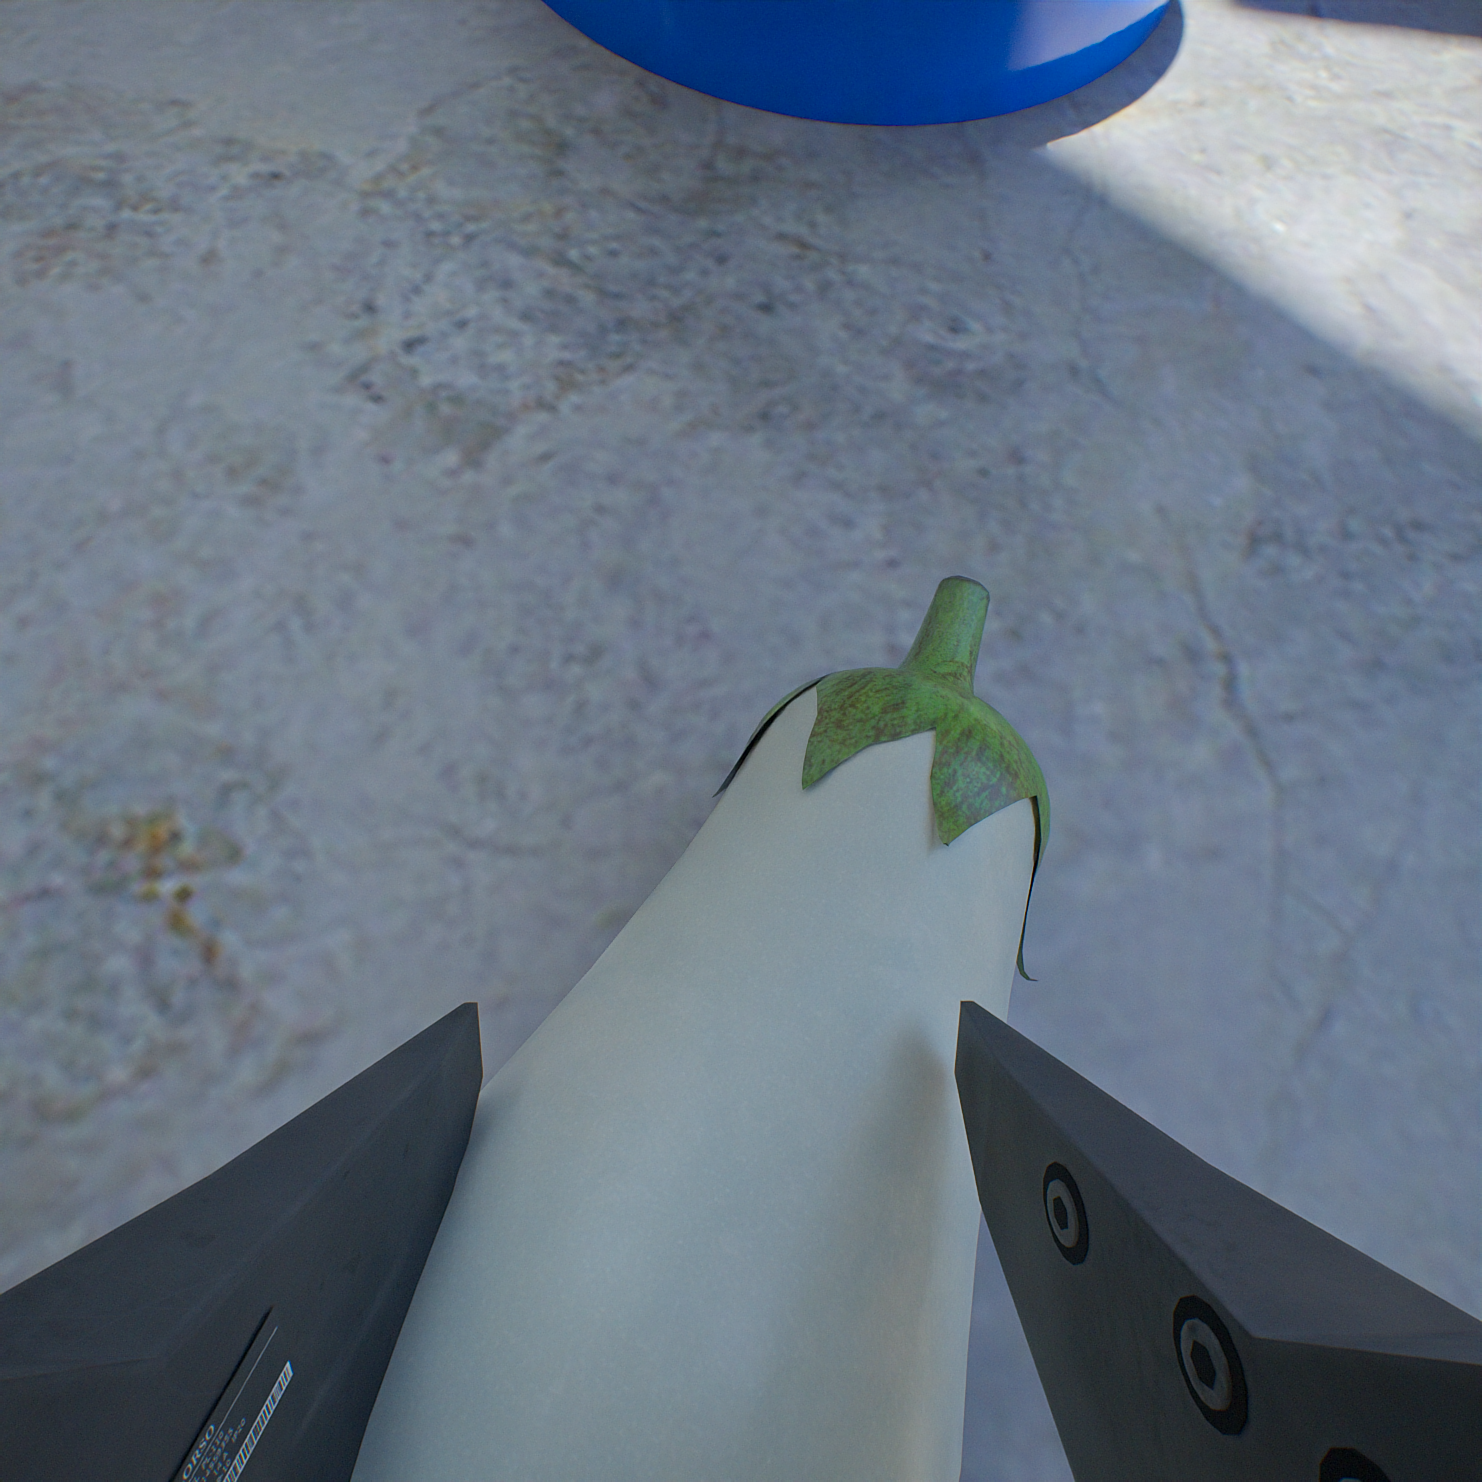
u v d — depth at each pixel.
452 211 0.244
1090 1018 0.184
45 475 0.207
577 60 0.269
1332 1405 0.059
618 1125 0.109
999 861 0.145
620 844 0.188
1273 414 0.244
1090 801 0.201
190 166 0.242
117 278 0.227
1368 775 0.209
